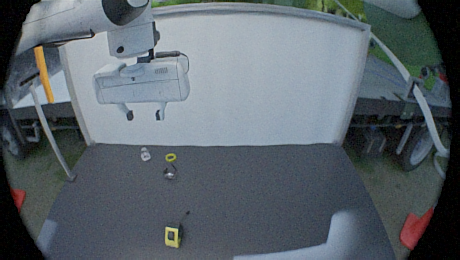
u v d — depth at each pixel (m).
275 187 0.851
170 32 0.777
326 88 0.919
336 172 0.900
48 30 0.166
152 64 0.325
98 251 0.532
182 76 0.338
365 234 0.581
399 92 1.268
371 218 0.638
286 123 1.032
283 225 0.685
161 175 0.907
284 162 0.983
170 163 0.978
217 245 0.623
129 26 0.264
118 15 0.190
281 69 0.872
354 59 0.826
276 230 0.669
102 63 0.830
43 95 1.242
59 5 0.152
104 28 0.200
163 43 0.801
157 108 0.972
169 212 0.737
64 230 0.562
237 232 0.670
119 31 0.263
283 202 0.779
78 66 0.827
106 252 0.538
